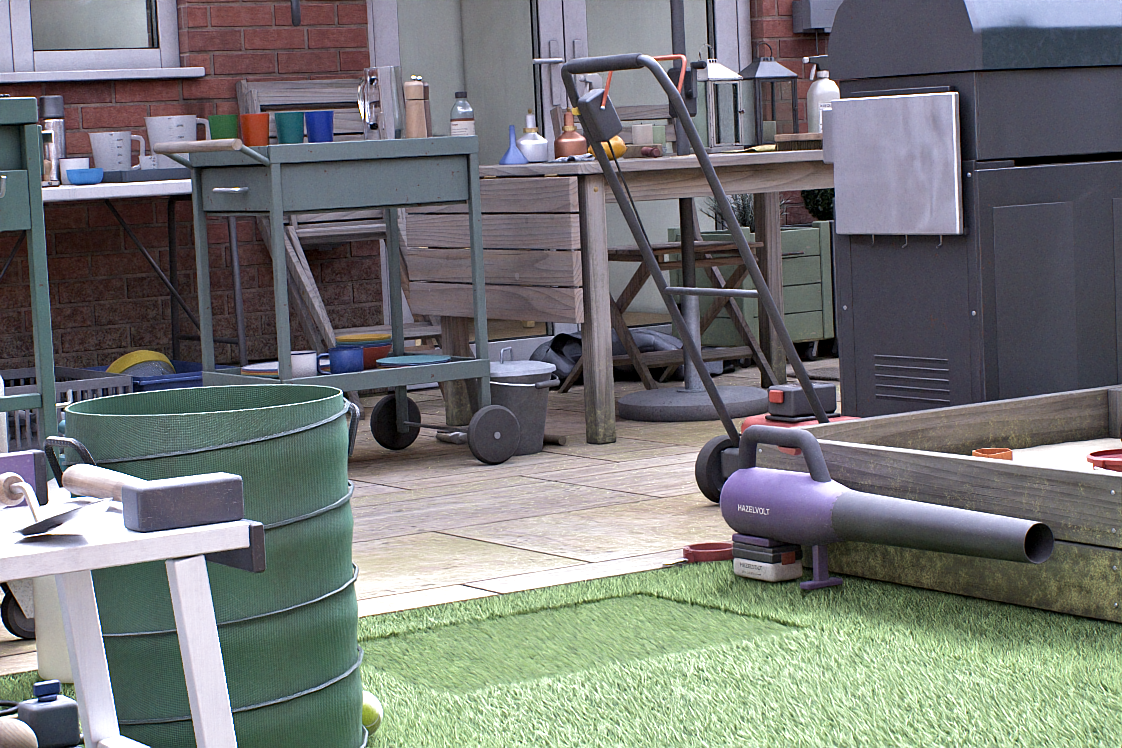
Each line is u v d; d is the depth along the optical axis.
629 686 3.852
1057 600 4.190
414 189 6.353
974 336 5.427
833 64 5.726
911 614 4.245
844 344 5.785
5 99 4.265
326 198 6.219
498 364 6.646
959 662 3.897
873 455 4.543
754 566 4.634
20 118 4.280
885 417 5.011
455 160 6.414
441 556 5.072
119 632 3.150
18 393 7.101
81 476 2.396
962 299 5.447
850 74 5.681
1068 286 5.533
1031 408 5.221
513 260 6.902
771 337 7.996
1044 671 3.800
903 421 5.033
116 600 3.152
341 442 3.237
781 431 4.574
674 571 4.805
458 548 5.162
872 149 5.595
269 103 8.032
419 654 4.172
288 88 8.149
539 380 6.614
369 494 6.037
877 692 3.706
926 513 4.250
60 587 2.438
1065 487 4.152
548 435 6.836
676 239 8.927
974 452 4.920
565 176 6.829
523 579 4.767
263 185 6.191
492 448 6.455
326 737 3.203
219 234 8.088
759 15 9.249
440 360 6.448
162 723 3.136
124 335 7.926
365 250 8.380
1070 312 5.540
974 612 4.236
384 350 6.616
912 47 5.504
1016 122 5.442
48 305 4.326
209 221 8.070
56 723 3.466
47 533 2.230
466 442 6.986
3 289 7.704
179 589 2.208
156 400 3.422
